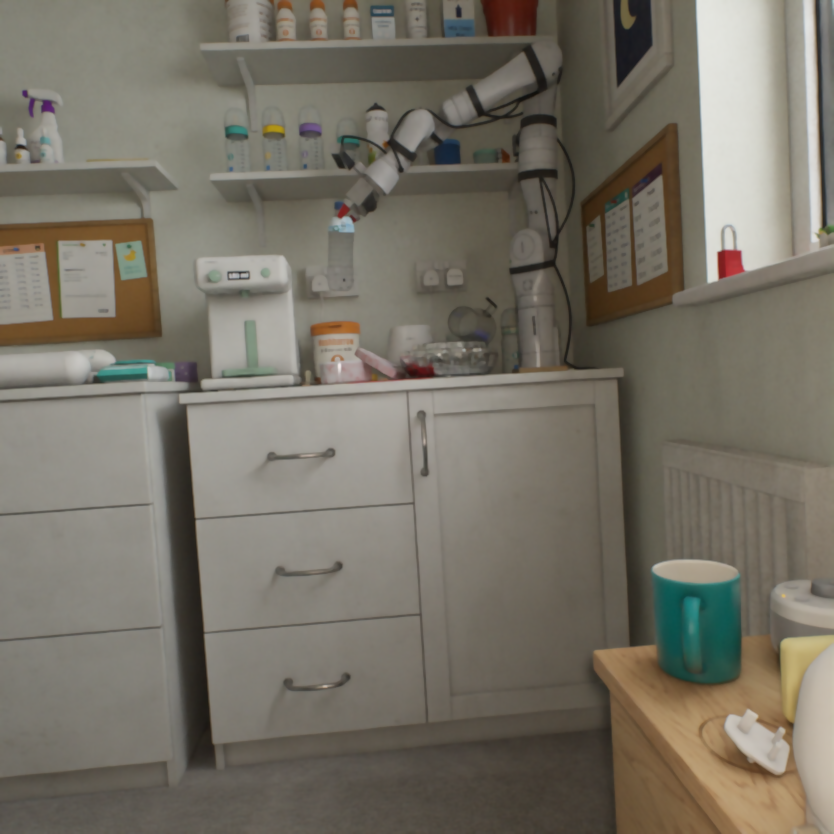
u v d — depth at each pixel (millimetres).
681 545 1167
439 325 1921
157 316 1843
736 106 1144
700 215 1164
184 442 1651
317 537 1463
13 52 1802
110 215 1839
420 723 1498
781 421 969
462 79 1894
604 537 1512
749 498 933
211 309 1610
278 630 1465
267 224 1872
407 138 1545
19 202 1819
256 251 1873
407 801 1337
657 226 1305
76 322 1831
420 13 1715
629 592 1622
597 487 1514
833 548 819
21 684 1379
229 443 1440
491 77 1526
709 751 501
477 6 1891
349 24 1702
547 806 1295
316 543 1463
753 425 1042
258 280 1515
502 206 1920
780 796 444
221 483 1442
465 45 1703
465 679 1510
